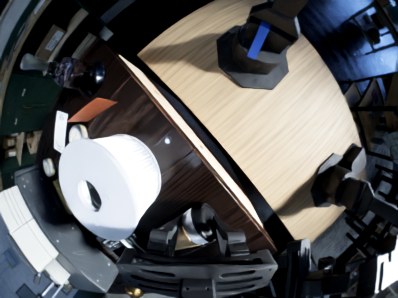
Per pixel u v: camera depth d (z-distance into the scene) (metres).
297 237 0.403
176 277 0.088
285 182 0.365
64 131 0.232
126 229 0.147
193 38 0.308
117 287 0.360
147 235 0.261
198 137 0.408
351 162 0.285
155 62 0.330
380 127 0.469
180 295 0.071
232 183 0.358
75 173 0.139
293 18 0.117
